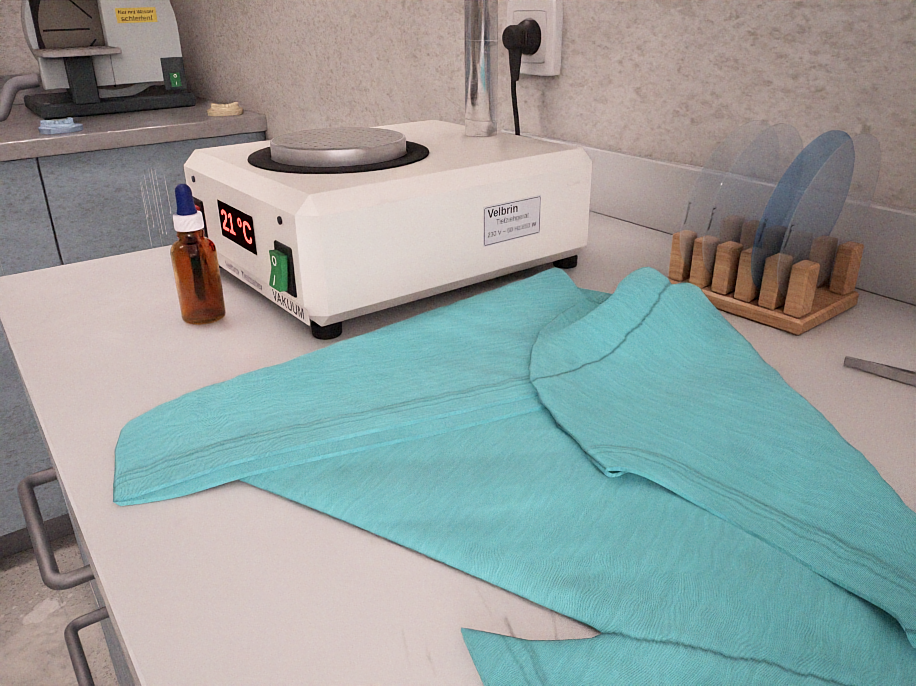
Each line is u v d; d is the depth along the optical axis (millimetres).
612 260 686
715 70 686
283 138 608
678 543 324
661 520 338
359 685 265
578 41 814
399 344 491
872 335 529
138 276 664
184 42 1906
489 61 657
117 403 454
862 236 597
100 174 1448
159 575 317
